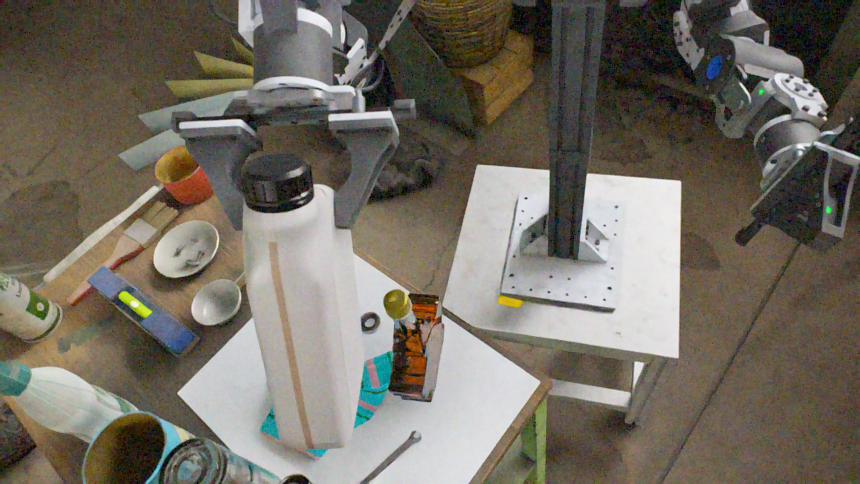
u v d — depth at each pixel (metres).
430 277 1.726
